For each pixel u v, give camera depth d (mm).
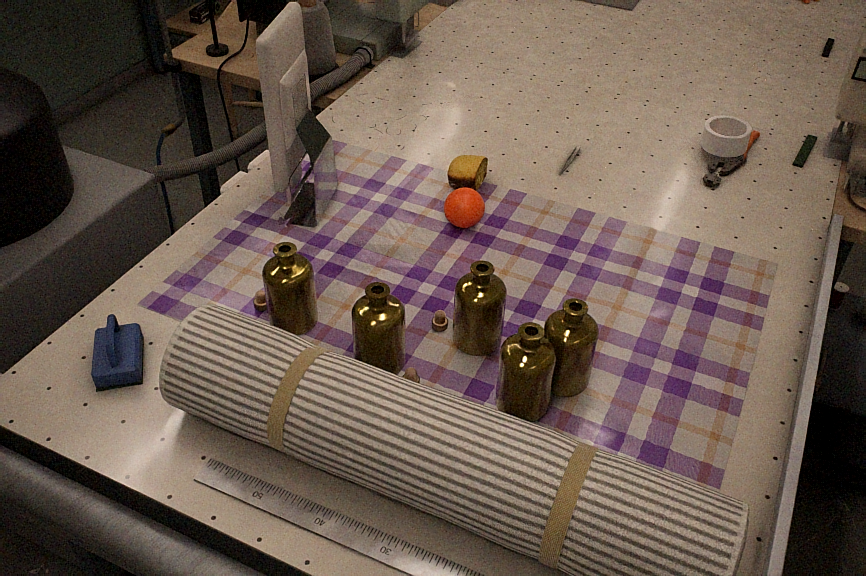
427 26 2346
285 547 1076
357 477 1083
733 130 1847
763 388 1305
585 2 2500
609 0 2501
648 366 1335
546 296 1461
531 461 1003
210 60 2158
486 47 2246
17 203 1429
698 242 1591
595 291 1475
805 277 1517
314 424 1082
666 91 2068
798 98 2051
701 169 1793
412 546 1076
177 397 1169
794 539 2007
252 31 2301
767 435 1232
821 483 2134
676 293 1475
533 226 1621
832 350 2207
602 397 1283
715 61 2203
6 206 1417
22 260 1423
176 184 3135
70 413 1242
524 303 1447
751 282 1502
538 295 1462
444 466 1020
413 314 1421
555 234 1603
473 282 1284
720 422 1248
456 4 2472
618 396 1285
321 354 1143
